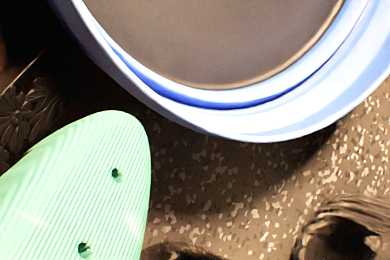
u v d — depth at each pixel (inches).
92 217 2.21
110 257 2.19
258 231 11.23
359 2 11.03
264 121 9.77
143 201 2.49
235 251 10.99
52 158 2.27
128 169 2.51
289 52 10.75
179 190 10.06
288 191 11.49
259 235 11.26
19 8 8.07
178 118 8.16
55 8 8.03
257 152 10.89
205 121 9.09
